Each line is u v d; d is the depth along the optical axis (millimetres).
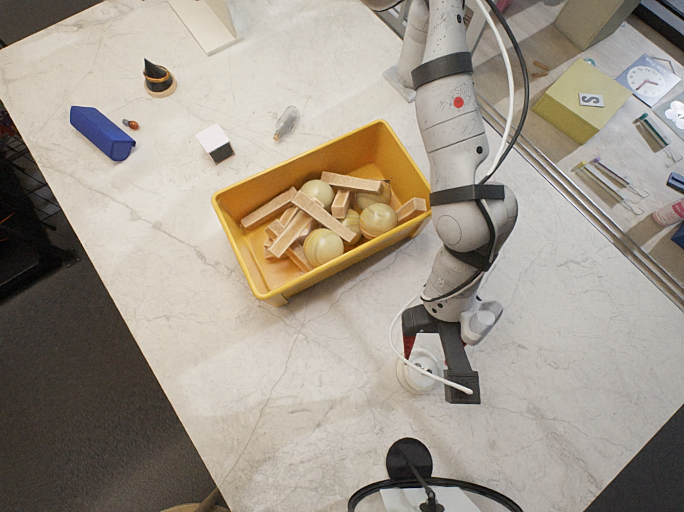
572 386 735
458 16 356
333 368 741
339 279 800
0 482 1404
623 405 725
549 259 820
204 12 1025
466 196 376
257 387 728
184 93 953
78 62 981
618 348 760
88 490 1399
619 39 1562
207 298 783
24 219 1616
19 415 1479
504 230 419
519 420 714
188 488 1405
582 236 838
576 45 1546
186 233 830
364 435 702
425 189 714
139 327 762
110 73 971
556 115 1378
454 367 474
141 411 1489
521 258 820
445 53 361
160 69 913
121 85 959
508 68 420
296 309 778
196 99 947
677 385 738
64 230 1734
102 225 834
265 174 712
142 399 1503
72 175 873
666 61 1527
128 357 1555
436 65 364
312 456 690
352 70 983
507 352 754
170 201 854
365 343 757
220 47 990
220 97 950
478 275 450
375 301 785
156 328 762
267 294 632
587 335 767
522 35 1563
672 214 1226
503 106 1445
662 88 1477
